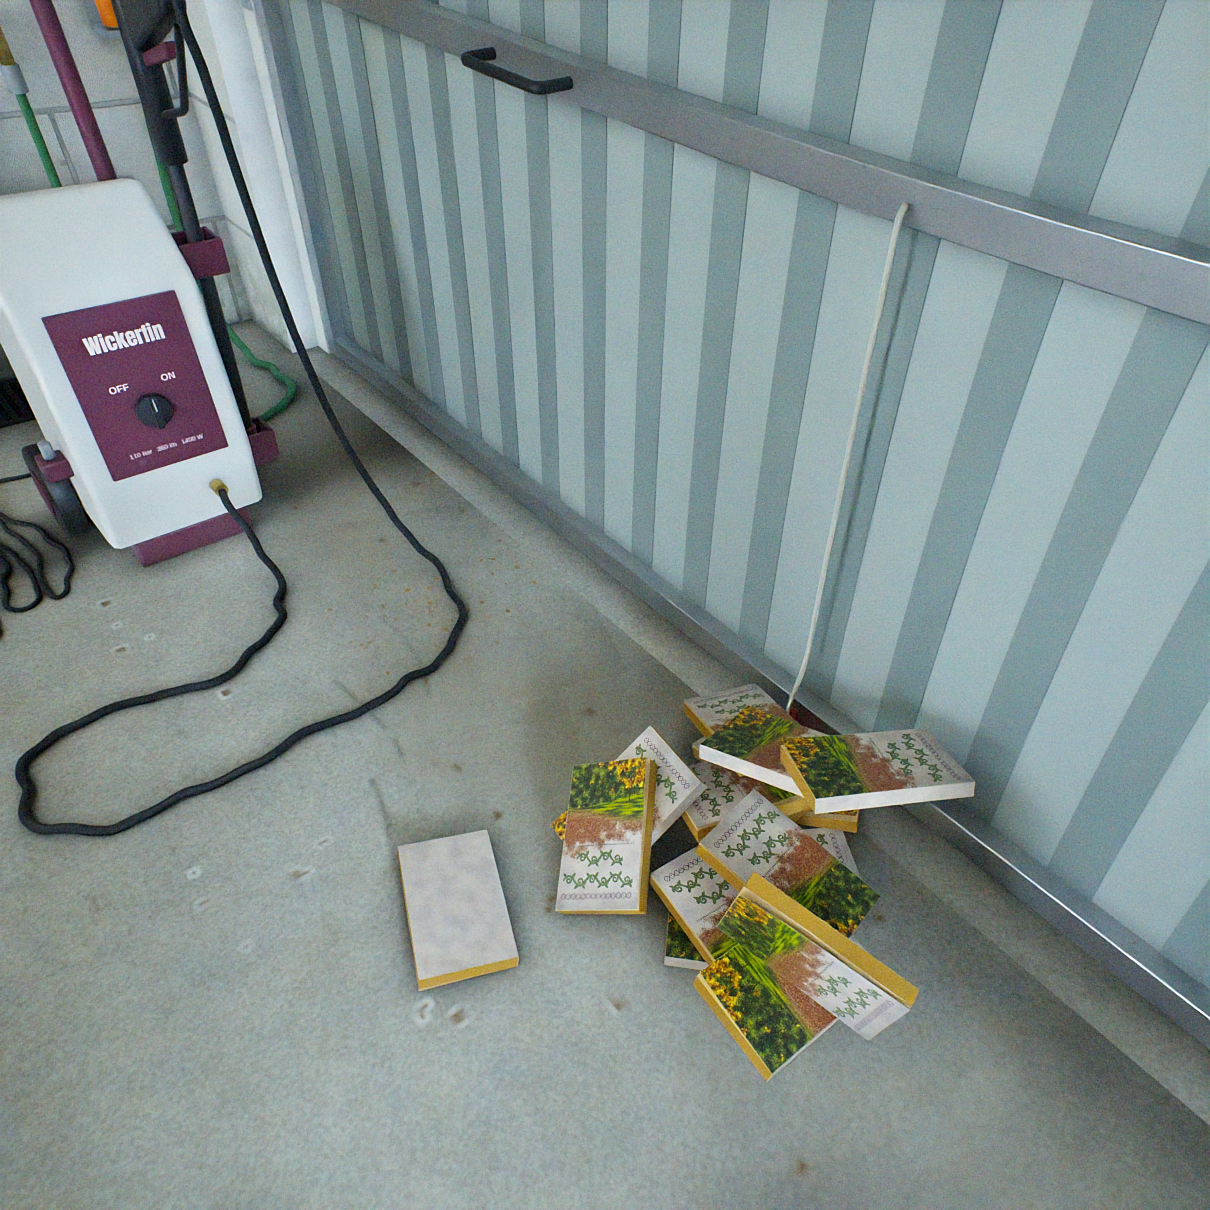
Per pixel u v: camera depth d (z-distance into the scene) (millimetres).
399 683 1391
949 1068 1013
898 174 885
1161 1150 968
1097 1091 1003
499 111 1362
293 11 1711
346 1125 967
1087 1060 1025
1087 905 1095
